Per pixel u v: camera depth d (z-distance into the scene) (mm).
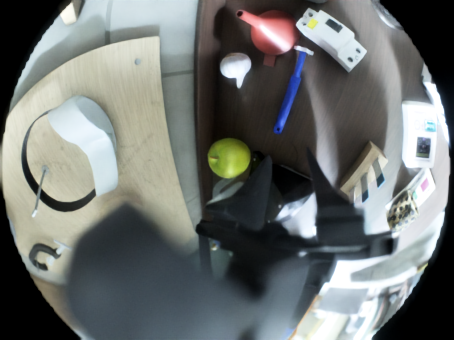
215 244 687
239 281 55
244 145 293
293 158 249
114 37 92
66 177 123
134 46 118
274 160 285
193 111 309
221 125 352
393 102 69
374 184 137
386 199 120
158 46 145
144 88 176
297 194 200
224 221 110
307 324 1373
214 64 244
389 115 83
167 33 149
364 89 100
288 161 260
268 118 247
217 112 338
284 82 188
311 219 275
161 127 247
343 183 168
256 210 121
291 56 154
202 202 577
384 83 69
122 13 68
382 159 101
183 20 146
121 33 95
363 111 117
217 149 279
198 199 573
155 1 84
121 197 218
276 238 83
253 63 205
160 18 118
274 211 224
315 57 130
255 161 286
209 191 562
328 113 162
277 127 226
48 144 77
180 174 400
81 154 139
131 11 75
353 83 110
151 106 206
